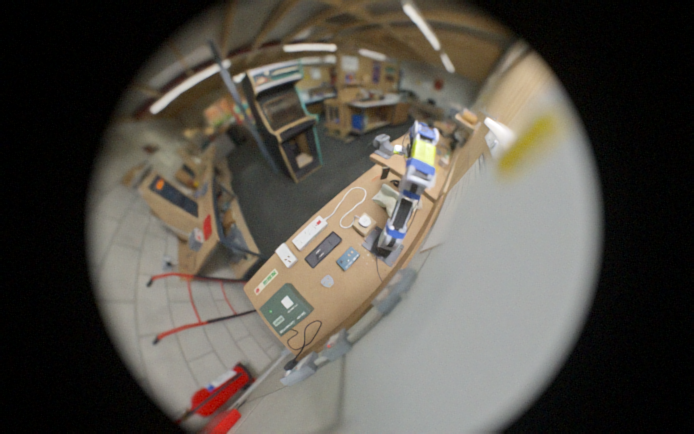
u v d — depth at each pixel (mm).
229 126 2339
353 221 624
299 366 196
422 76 1810
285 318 394
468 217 68
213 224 677
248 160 2484
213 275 818
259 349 610
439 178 754
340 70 1074
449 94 1757
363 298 488
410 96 2602
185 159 977
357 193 700
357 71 1214
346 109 1801
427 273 82
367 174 760
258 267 1406
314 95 2685
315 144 1596
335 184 1876
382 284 476
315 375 171
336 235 602
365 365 62
